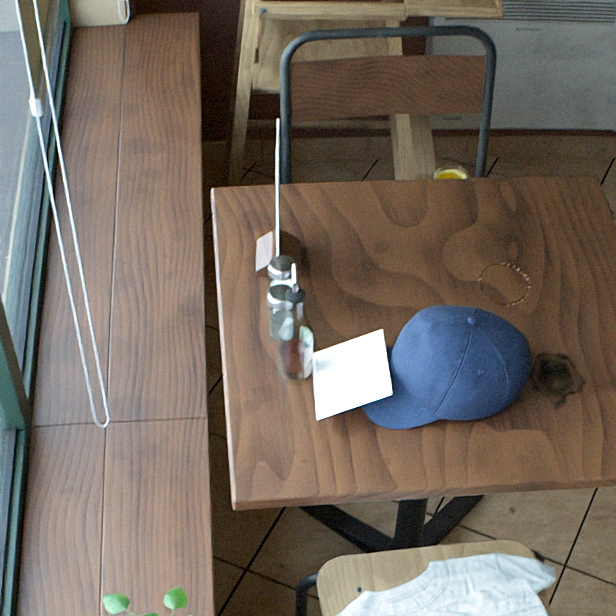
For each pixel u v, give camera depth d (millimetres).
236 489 1617
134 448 1804
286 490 1618
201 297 1989
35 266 1988
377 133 3130
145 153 2210
